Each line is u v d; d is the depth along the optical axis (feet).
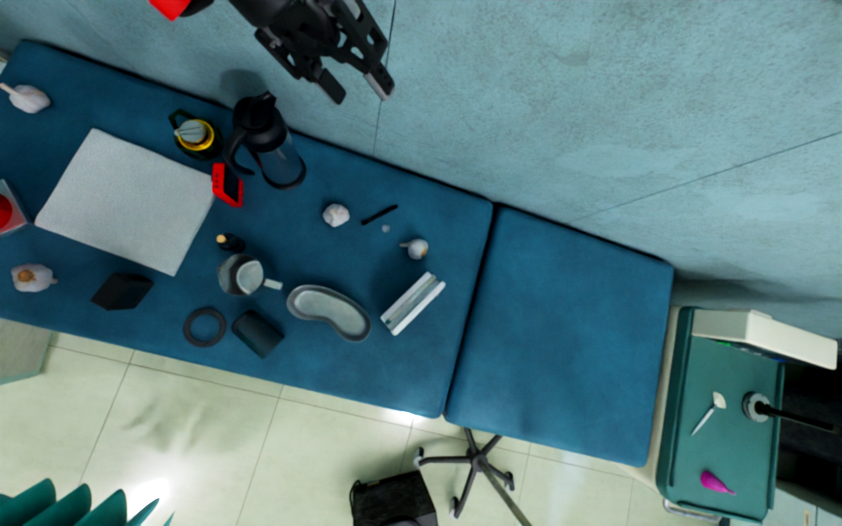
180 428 4.304
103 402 4.180
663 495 3.076
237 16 1.721
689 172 1.940
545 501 5.105
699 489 3.076
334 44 1.008
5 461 3.926
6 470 3.917
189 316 2.411
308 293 2.604
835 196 1.795
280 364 2.508
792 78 1.237
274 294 2.560
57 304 2.285
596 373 3.000
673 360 3.312
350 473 4.626
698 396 3.195
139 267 2.407
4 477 3.906
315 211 2.696
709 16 1.111
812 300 3.400
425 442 4.871
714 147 1.690
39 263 2.293
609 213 2.748
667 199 2.291
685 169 1.924
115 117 2.497
